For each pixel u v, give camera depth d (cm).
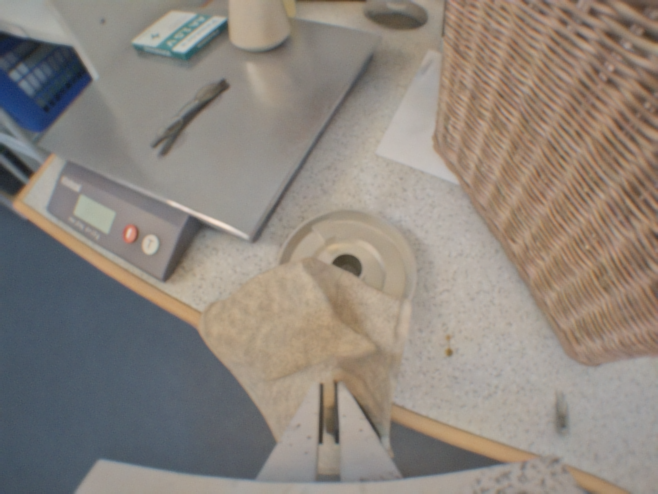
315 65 39.0
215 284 33.4
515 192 27.9
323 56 39.7
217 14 45.9
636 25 12.2
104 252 35.3
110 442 104.4
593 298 22.8
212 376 114.5
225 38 42.6
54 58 73.9
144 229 32.8
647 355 20.7
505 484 7.4
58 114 83.4
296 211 36.2
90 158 35.2
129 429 106.6
